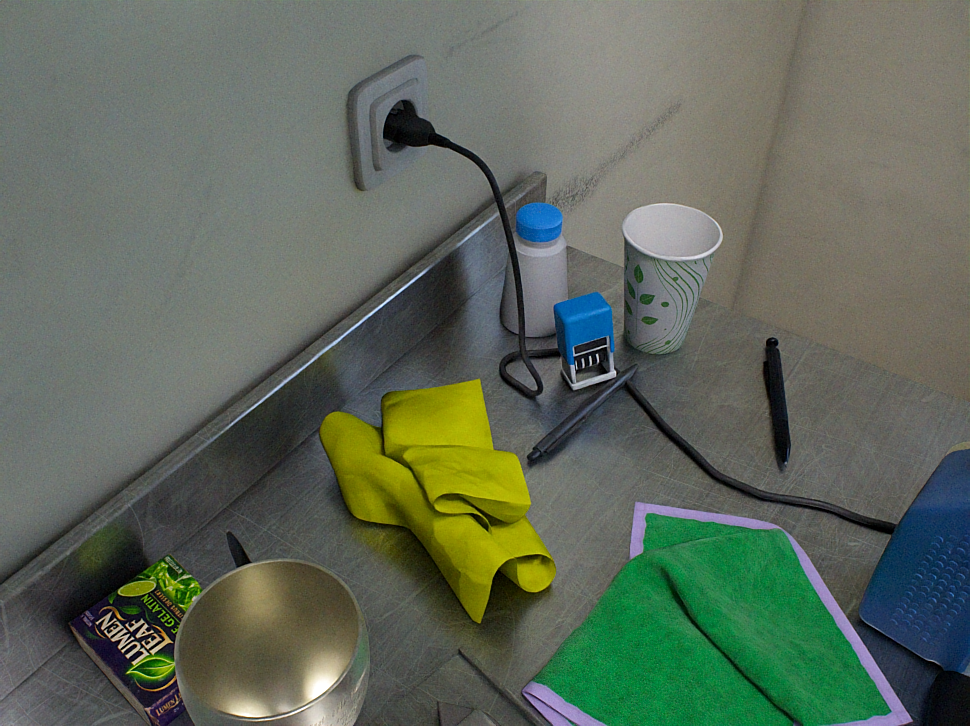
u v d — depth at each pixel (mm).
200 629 409
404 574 630
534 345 807
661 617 588
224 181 574
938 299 1585
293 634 445
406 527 659
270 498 678
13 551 551
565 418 741
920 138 1454
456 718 534
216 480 648
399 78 664
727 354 800
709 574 606
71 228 496
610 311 727
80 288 516
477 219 826
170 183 540
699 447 719
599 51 924
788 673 563
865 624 604
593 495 682
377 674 575
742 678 571
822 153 1561
